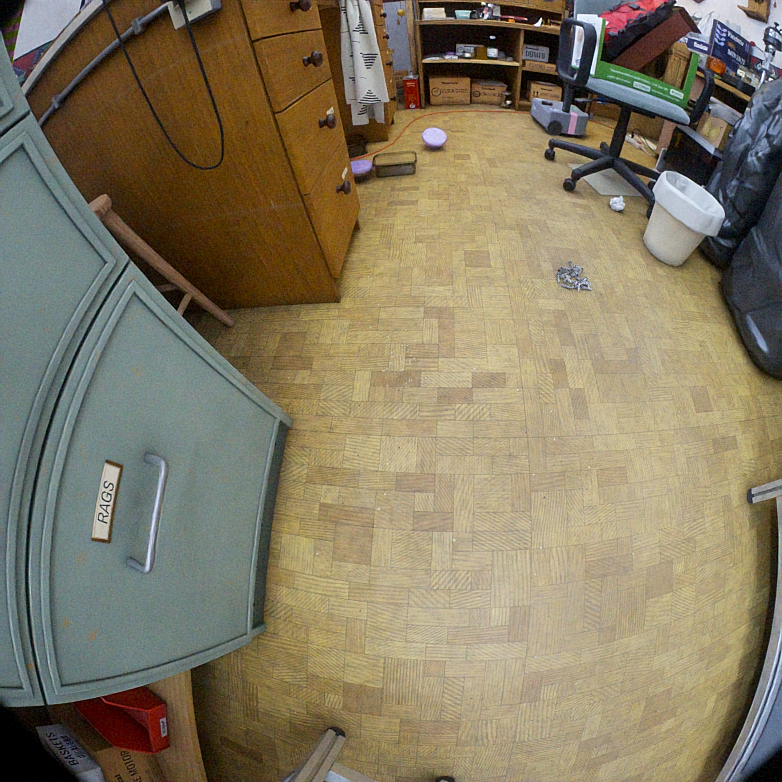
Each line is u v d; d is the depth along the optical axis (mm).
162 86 272
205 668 367
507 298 785
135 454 233
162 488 232
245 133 396
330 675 387
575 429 600
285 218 574
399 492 572
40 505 109
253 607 425
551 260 848
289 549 523
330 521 550
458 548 510
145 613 184
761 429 511
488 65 1718
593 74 672
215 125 370
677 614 356
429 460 599
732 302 666
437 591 472
